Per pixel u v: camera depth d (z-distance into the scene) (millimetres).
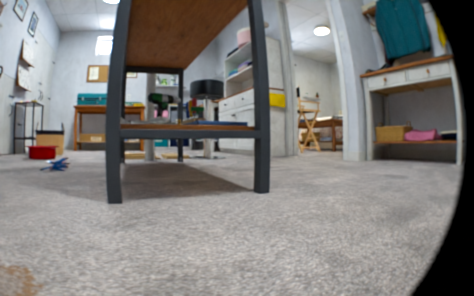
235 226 488
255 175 823
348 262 267
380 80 1502
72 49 3909
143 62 1846
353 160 1726
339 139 3612
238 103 2989
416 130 1353
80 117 3909
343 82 1818
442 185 521
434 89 1217
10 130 2164
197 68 4732
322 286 224
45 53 3186
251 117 2693
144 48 1539
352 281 215
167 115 4195
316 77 5808
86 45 4004
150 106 2091
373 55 1855
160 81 4488
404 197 519
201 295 237
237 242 402
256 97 819
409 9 1201
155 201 701
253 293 236
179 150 2031
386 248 271
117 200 644
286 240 392
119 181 648
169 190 869
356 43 1750
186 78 4655
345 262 270
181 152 2036
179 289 249
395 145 1740
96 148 4068
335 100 5912
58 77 3827
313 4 3095
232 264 318
